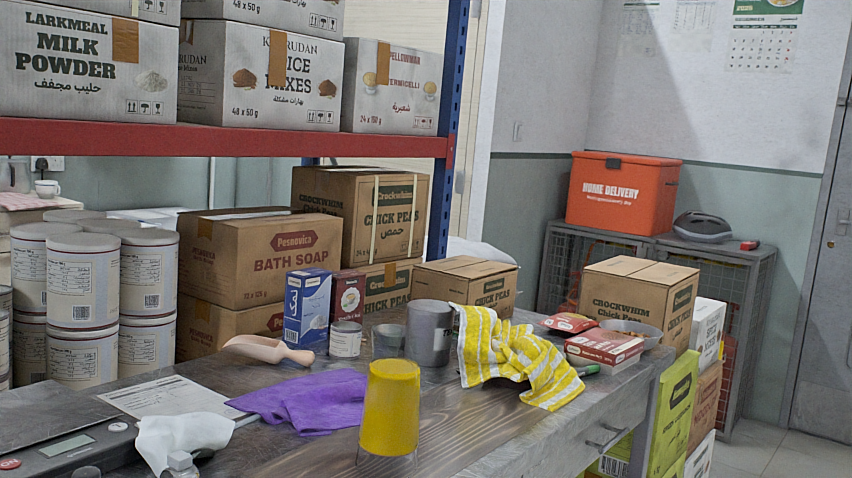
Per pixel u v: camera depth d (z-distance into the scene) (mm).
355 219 1793
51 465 889
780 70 3439
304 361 1379
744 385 3476
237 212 1693
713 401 2420
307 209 1874
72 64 1146
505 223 3435
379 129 1787
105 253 1374
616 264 2047
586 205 3610
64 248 1341
